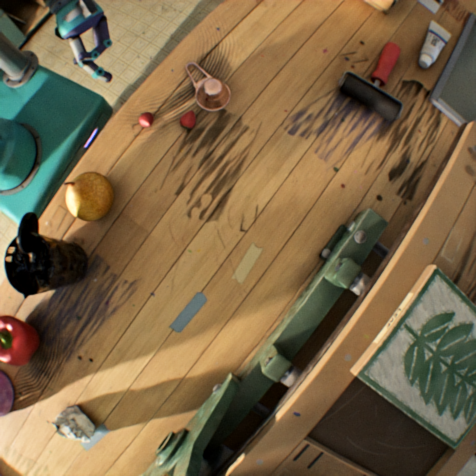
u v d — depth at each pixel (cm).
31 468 52.1
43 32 149.4
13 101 62.7
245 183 55.1
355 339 38.5
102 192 48.9
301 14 57.0
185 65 55.4
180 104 55.7
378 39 56.9
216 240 54.6
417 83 56.5
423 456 39.6
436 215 39.4
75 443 52.4
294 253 54.7
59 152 62.2
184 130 55.6
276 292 54.3
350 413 39.9
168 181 55.0
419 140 55.9
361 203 55.2
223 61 56.2
